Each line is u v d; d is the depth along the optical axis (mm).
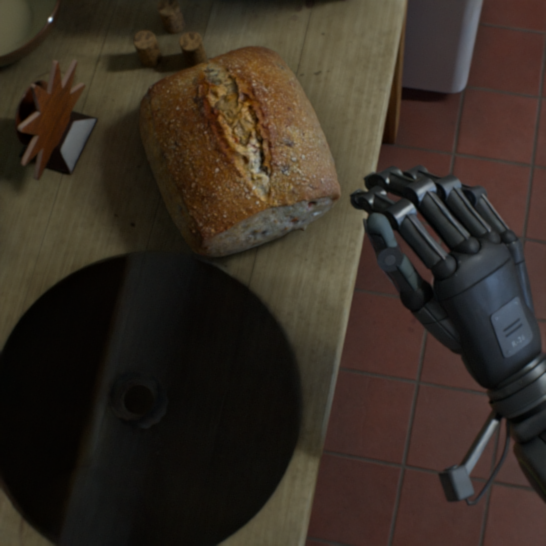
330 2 1011
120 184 960
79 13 1036
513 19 1874
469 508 1565
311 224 926
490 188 1756
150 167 963
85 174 967
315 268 910
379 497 1586
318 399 867
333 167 892
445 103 1824
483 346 716
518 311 725
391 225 718
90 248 939
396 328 1682
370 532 1567
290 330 892
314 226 925
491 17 1880
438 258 702
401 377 1652
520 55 1845
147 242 935
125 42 1017
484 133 1795
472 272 702
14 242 949
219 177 853
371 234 702
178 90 891
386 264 707
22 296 928
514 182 1756
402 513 1573
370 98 967
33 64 1019
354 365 1667
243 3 1020
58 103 933
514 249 735
